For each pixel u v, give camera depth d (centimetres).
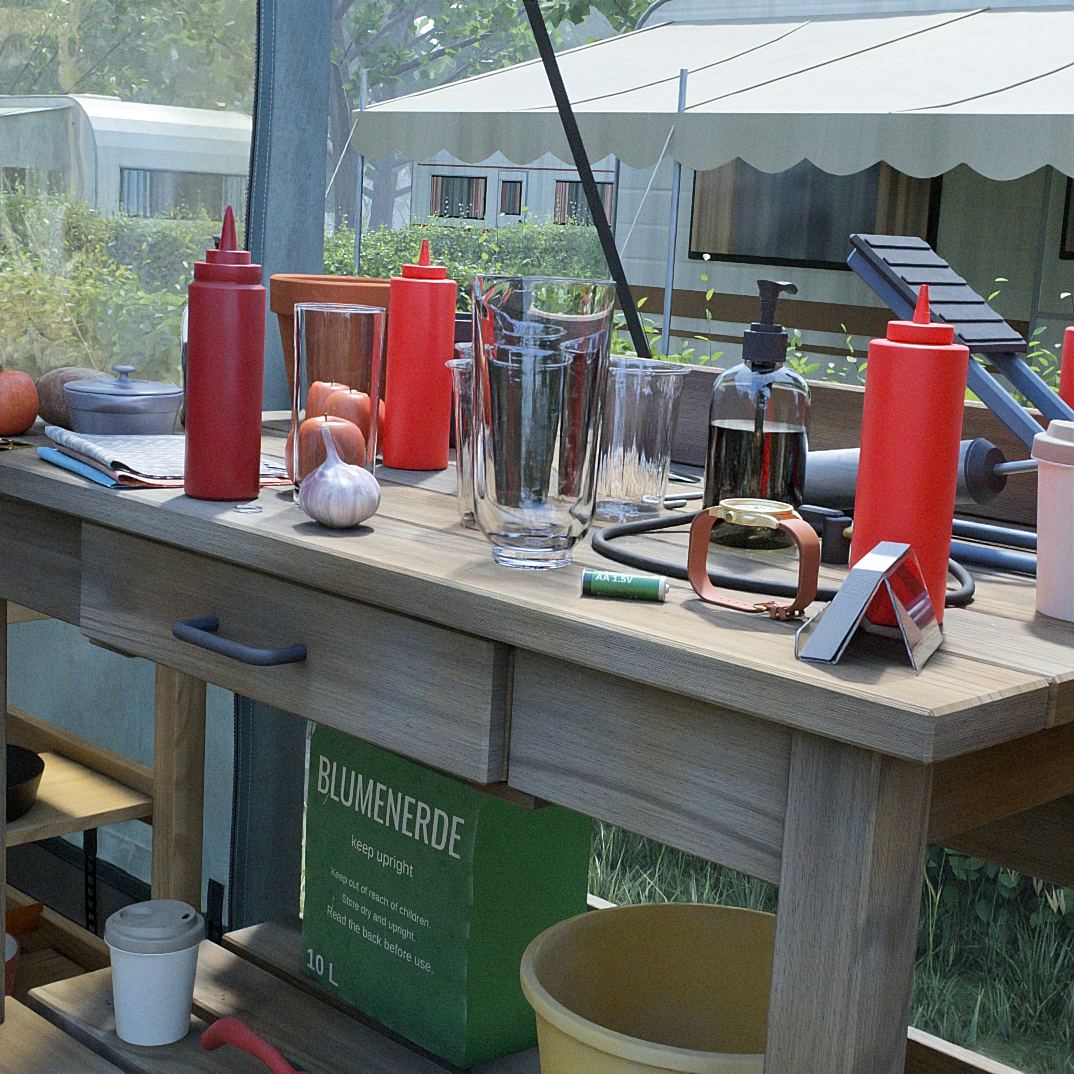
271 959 184.7
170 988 163.7
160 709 209.8
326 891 177.8
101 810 208.7
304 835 460.6
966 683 90.6
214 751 230.8
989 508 143.6
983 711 88.3
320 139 202.7
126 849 247.3
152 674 239.6
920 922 396.6
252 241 198.9
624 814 103.6
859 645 97.6
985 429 143.3
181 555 130.1
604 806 104.7
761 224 774.3
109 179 2004.5
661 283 820.4
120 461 134.8
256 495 133.3
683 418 165.1
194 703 209.4
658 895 429.2
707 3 788.6
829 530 120.7
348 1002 176.1
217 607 127.5
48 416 164.0
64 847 258.1
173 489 135.7
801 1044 94.6
